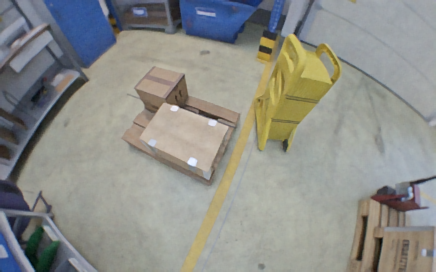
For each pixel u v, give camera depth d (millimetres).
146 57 1739
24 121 1079
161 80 986
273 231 915
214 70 1607
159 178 1072
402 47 1120
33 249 553
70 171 1043
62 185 977
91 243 801
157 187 1041
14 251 304
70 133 1219
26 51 693
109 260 764
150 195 1012
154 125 813
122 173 1073
